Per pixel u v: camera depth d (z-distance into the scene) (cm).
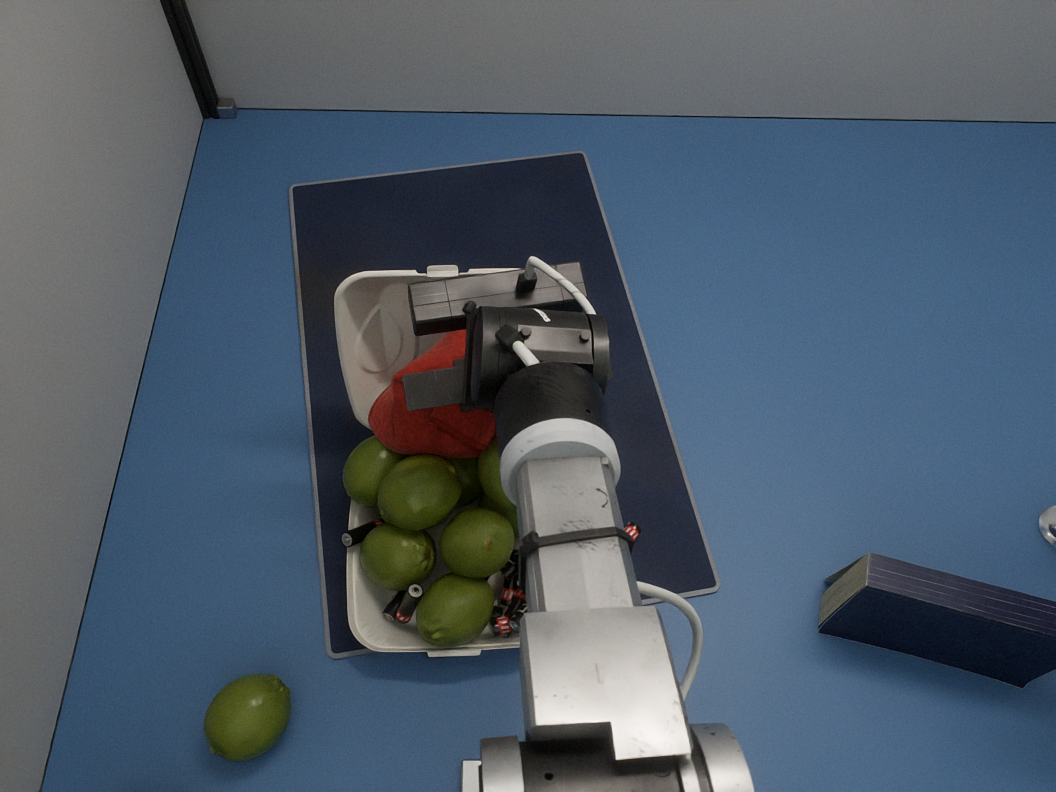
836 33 97.2
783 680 74.2
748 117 119.2
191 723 71.5
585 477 38.9
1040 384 89.4
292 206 98.7
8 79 63.2
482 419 69.6
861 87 103.8
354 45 98.7
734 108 106.6
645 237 98.0
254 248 96.0
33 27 66.6
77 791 68.8
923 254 97.6
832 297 94.4
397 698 72.8
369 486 73.1
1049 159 105.3
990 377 89.7
